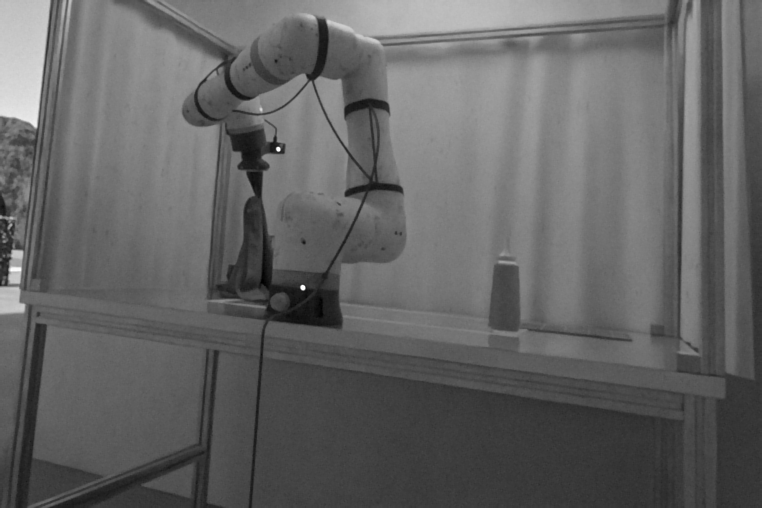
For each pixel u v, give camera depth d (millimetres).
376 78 1574
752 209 1863
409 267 2138
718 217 1036
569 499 1947
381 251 1457
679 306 1902
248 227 1993
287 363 2361
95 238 1904
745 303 1031
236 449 2394
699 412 1027
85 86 1857
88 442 2657
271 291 1323
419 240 2130
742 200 1055
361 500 2190
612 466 1915
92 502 1787
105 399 2652
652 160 1889
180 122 2264
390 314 1766
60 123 1777
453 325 1569
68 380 2739
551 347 1242
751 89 1904
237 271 1945
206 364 2329
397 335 1241
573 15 2130
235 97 1719
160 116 2145
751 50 1918
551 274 1963
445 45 2197
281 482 2309
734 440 1807
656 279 1834
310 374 2321
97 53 1887
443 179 2131
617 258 1906
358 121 1554
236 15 2652
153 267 2161
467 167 2110
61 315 1586
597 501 1918
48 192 1666
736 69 1096
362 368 1251
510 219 2030
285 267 1362
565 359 1099
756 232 1852
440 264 2097
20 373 1603
